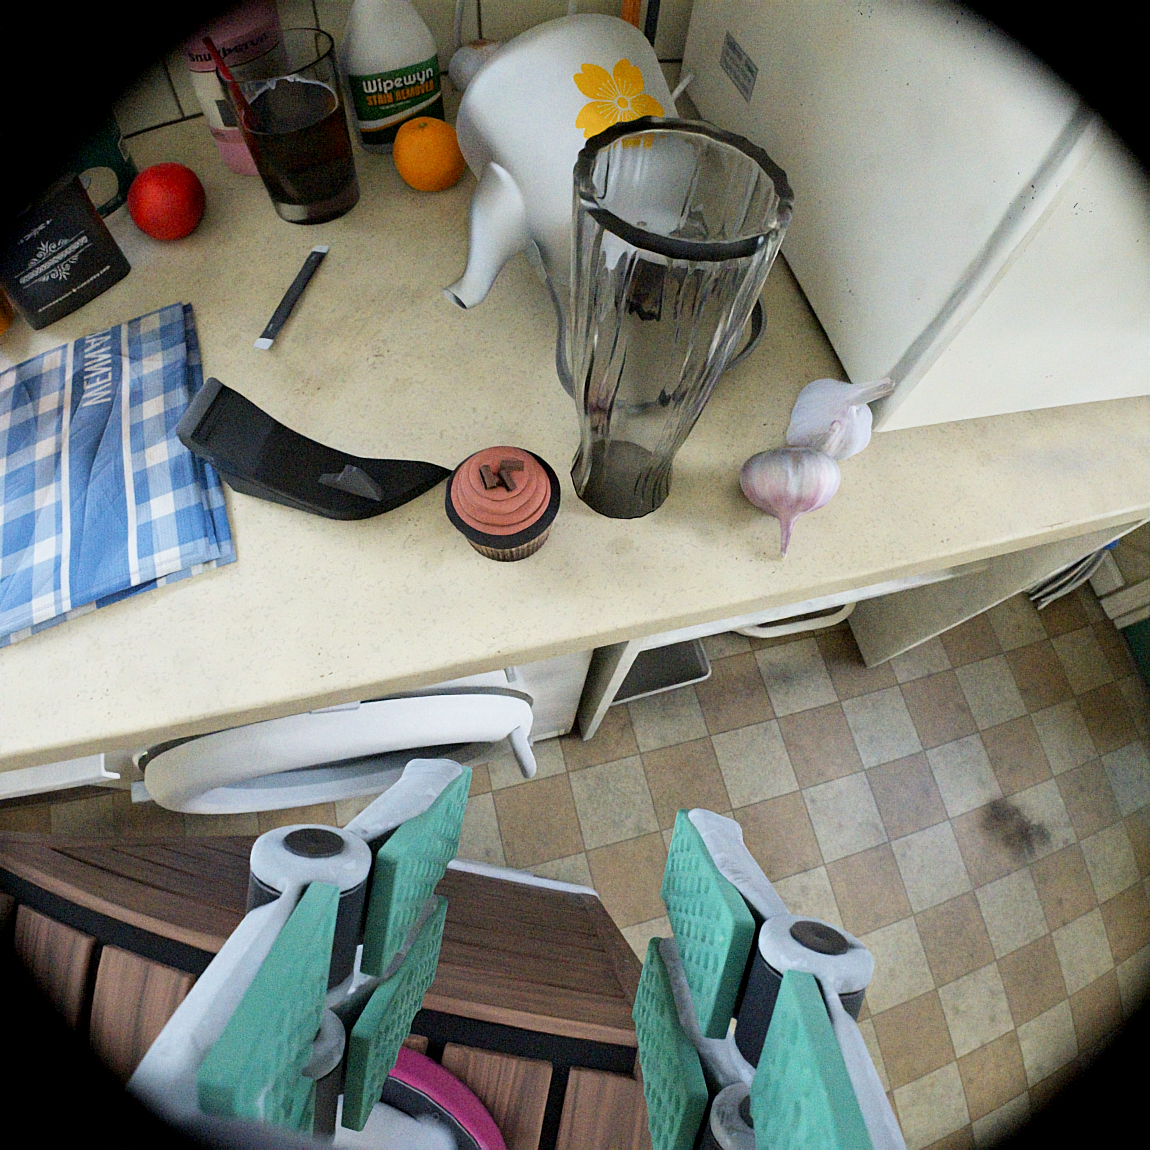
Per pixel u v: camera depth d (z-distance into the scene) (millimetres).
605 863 1132
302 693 324
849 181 359
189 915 342
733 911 86
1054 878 1174
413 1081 266
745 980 89
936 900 1146
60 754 313
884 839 1185
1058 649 1374
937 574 897
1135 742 1301
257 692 321
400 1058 284
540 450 392
